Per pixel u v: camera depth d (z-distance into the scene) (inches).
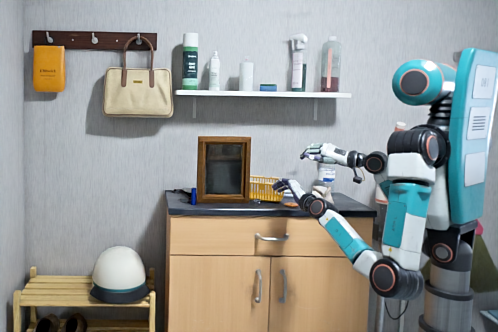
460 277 50.06
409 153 45.92
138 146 78.13
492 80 49.94
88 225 79.04
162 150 78.27
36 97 77.13
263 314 67.32
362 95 78.22
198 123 78.03
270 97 77.93
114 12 76.29
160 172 78.56
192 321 67.19
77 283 76.13
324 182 79.27
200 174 68.29
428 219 49.77
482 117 49.62
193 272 66.61
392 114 78.58
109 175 78.43
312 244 66.63
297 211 65.72
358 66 77.81
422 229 45.44
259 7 76.70
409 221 44.79
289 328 67.57
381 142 78.92
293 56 74.79
